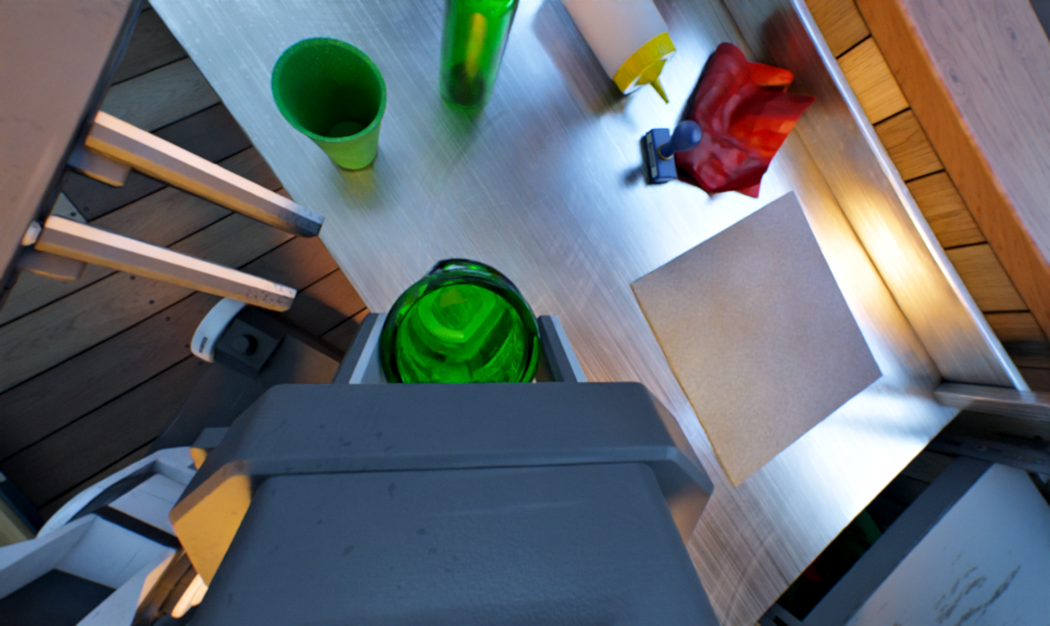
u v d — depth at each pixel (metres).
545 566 0.071
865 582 0.549
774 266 0.546
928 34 0.466
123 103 1.153
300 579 0.066
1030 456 0.574
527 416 0.097
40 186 0.098
